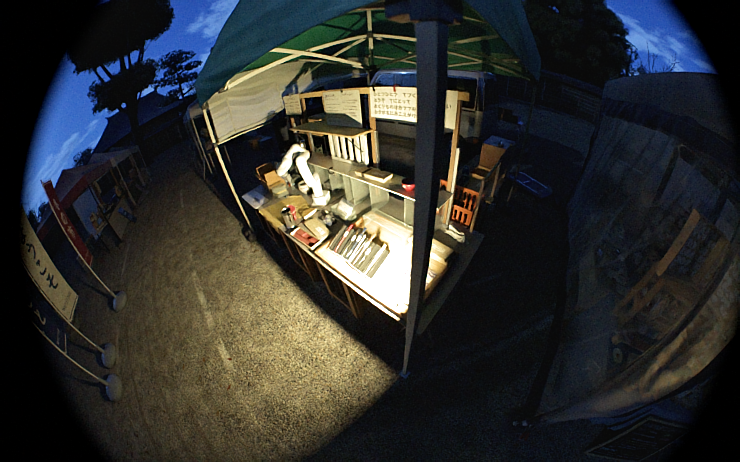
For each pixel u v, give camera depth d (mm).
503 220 2512
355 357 1407
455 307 1612
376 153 1553
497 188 1774
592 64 7230
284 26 285
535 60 952
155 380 899
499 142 1950
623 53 5192
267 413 1011
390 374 1287
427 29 179
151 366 990
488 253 2111
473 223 1360
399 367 1339
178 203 3556
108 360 679
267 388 1154
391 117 1254
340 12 207
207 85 812
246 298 1768
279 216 1661
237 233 2556
